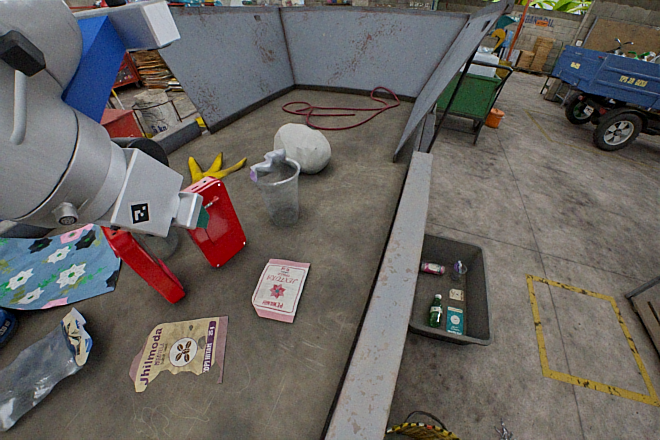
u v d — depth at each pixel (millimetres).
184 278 294
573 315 1081
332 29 829
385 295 242
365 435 158
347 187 440
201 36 572
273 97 828
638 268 1300
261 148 550
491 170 2084
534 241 1455
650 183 2151
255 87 748
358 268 315
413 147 587
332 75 884
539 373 896
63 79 94
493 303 1141
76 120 105
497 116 2770
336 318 266
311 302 280
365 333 214
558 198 1826
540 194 1852
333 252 333
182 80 532
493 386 871
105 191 126
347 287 295
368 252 335
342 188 437
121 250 186
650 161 2603
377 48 809
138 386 201
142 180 150
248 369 223
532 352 960
